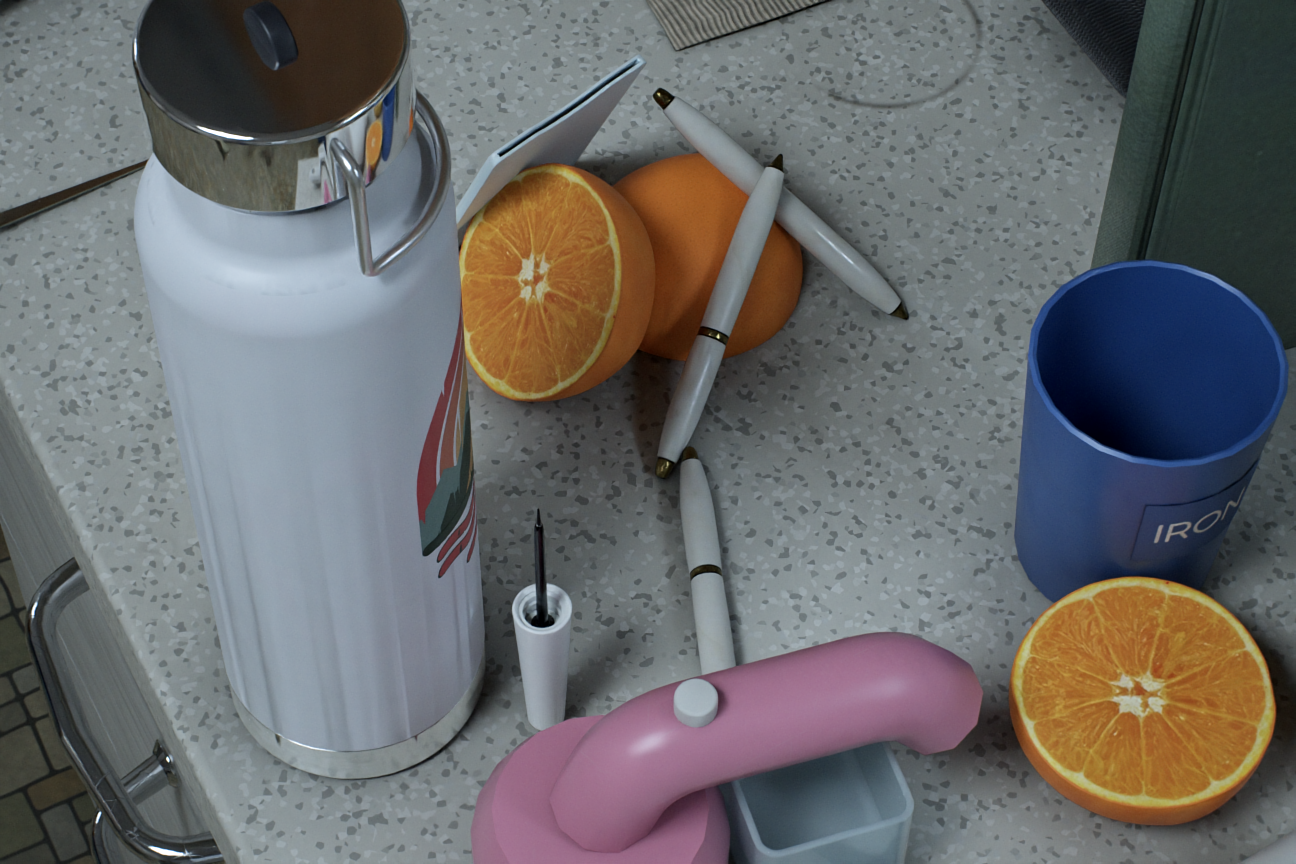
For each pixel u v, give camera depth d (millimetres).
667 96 886
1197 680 797
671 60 972
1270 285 871
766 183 883
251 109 609
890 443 881
